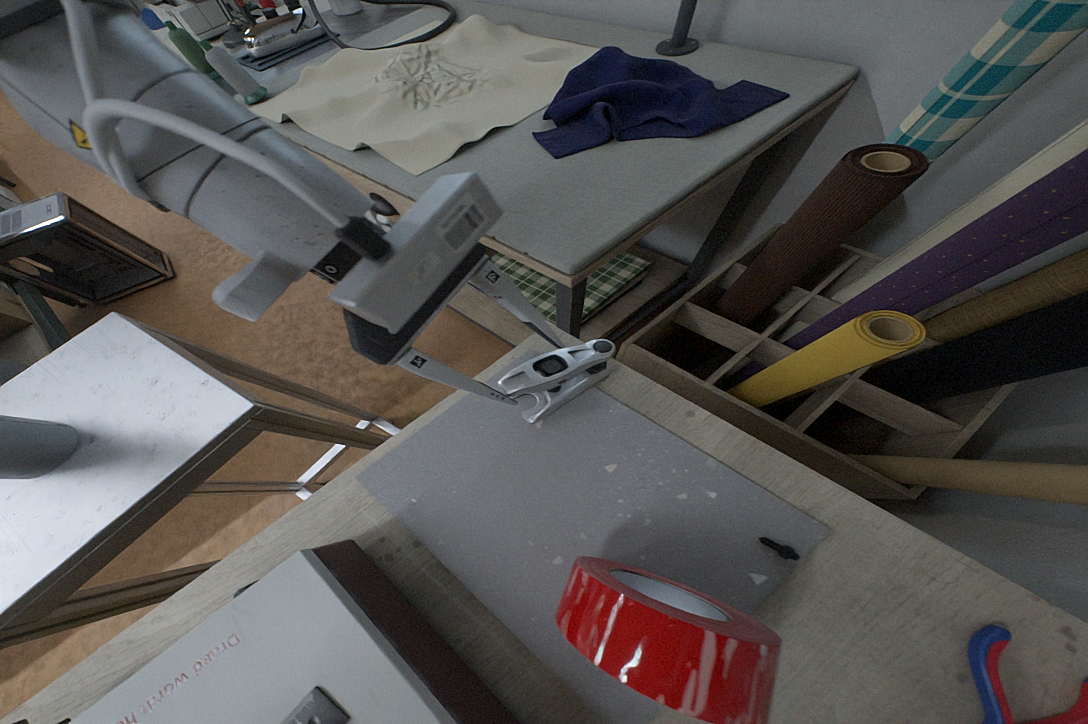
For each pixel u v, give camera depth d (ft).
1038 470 1.253
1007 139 1.832
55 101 0.385
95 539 1.230
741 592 0.949
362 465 1.243
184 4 4.195
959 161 2.002
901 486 1.793
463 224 0.481
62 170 8.476
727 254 3.499
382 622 0.844
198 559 4.005
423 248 0.458
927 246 1.855
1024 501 1.538
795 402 2.956
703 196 3.147
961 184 2.073
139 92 0.400
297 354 5.143
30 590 1.168
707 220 3.322
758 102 1.854
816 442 1.933
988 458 1.875
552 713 0.891
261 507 4.188
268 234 0.522
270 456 4.469
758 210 2.944
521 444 1.201
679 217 3.489
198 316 5.732
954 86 1.385
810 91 1.871
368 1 3.044
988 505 1.644
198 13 4.204
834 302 2.313
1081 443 1.577
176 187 0.466
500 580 1.029
